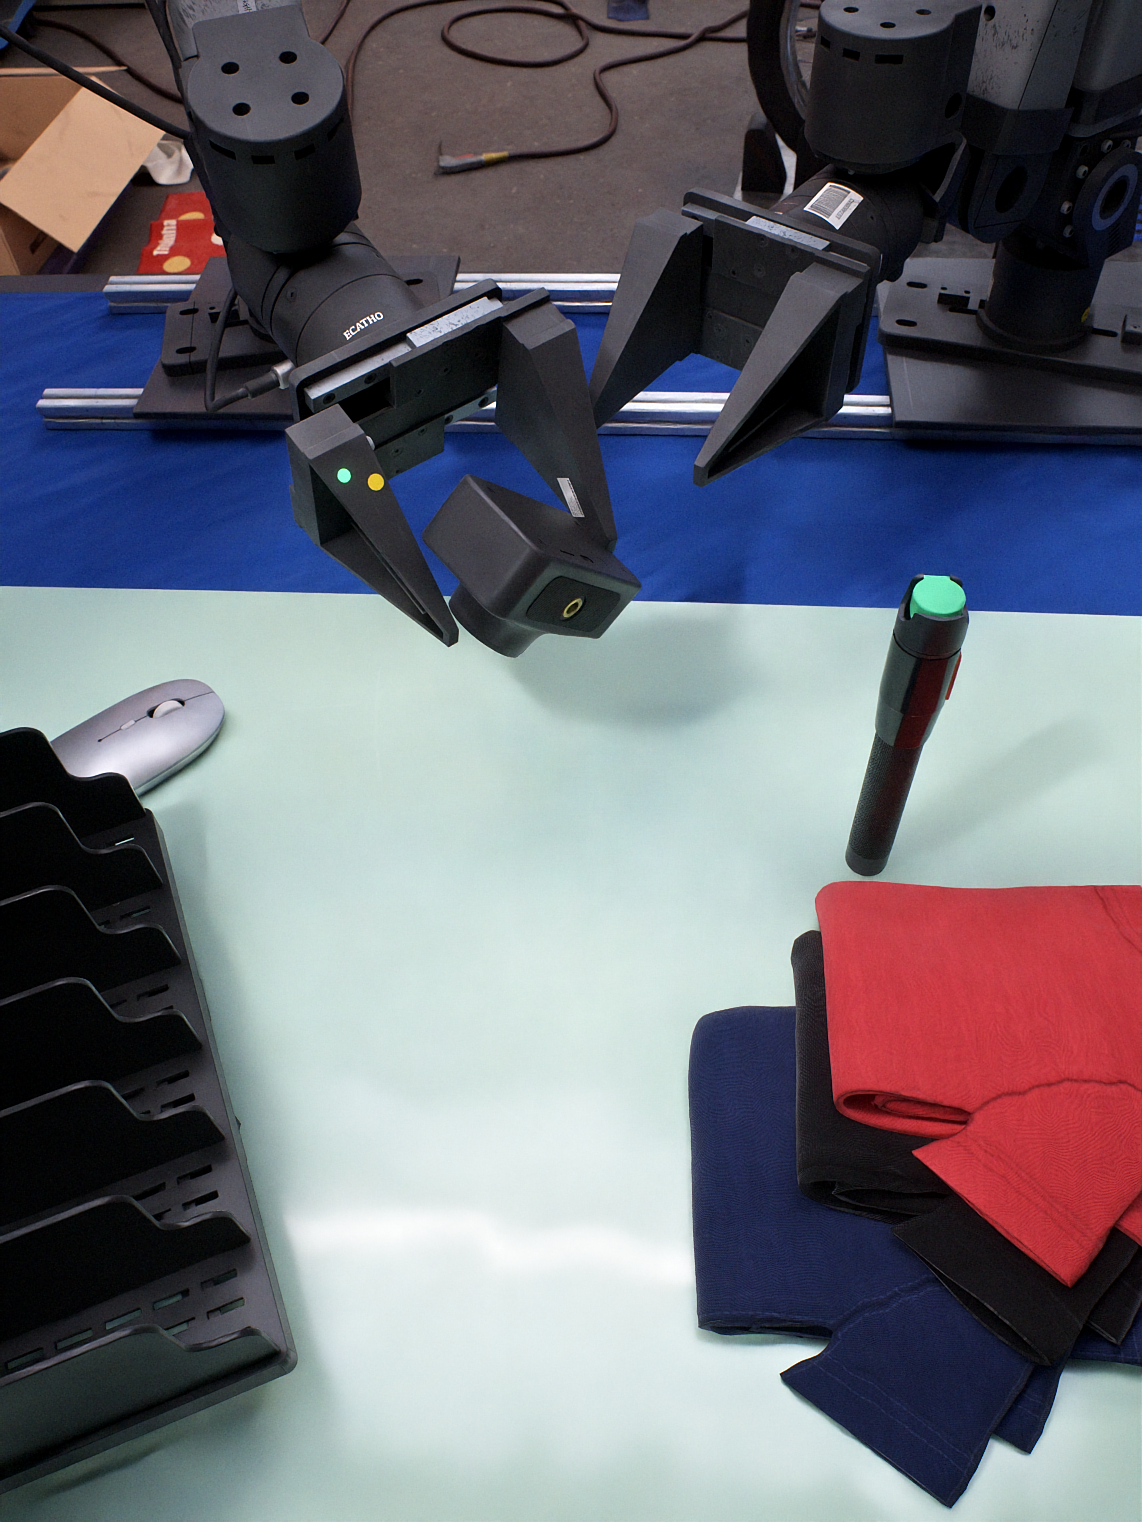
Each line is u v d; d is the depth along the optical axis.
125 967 0.496
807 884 0.563
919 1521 0.406
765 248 0.534
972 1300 0.428
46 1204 0.444
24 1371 0.341
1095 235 0.674
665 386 0.803
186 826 0.600
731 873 0.569
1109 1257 0.427
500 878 0.573
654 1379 0.438
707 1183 0.463
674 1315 0.451
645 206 2.732
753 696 0.634
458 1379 0.441
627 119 3.001
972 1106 0.445
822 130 0.550
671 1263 0.463
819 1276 0.440
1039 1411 0.419
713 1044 0.494
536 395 0.514
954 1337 0.425
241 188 0.465
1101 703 0.621
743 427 0.535
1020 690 0.629
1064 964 0.492
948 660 0.441
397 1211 0.480
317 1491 0.420
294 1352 0.424
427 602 0.498
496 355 0.523
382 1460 0.426
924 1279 0.437
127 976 0.501
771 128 2.403
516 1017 0.529
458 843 0.586
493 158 2.866
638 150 2.898
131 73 3.328
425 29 3.406
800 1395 0.432
